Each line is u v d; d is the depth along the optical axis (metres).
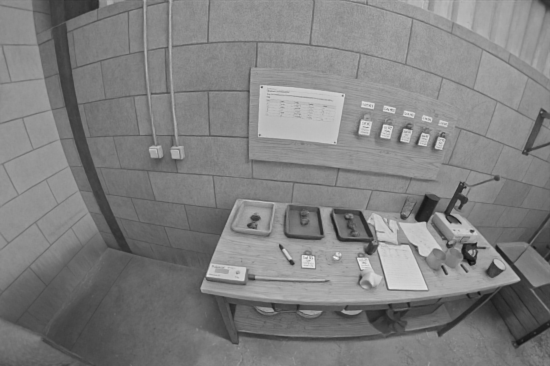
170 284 1.494
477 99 0.800
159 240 1.530
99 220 1.481
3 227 0.637
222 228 1.395
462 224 1.025
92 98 0.903
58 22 0.611
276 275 0.775
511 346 0.899
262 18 0.721
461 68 0.732
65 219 1.165
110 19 0.664
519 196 1.104
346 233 1.026
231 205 1.282
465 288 0.688
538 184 1.022
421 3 0.773
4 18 0.400
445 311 1.178
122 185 1.248
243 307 1.245
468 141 0.940
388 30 0.702
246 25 0.740
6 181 0.656
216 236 1.443
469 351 0.975
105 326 1.029
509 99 0.752
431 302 0.795
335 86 0.861
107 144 1.075
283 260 0.845
